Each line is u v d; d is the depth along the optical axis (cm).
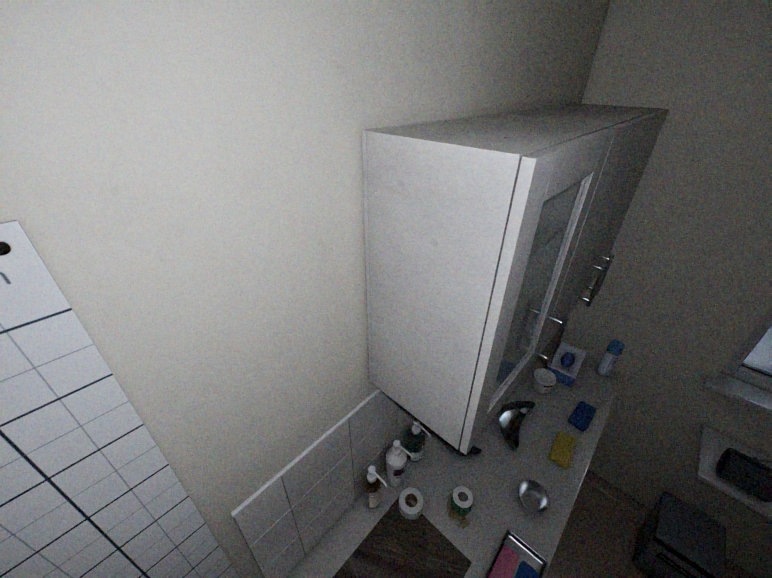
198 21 34.4
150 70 33.1
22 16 26.2
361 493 110.5
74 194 32.2
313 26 43.4
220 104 38.7
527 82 93.1
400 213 56.4
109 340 39.1
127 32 30.9
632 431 172.2
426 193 51.0
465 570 94.7
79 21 28.5
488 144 45.1
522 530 103.4
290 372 64.2
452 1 60.3
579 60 115.6
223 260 45.9
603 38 121.6
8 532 38.0
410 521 104.9
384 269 65.2
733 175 112.5
